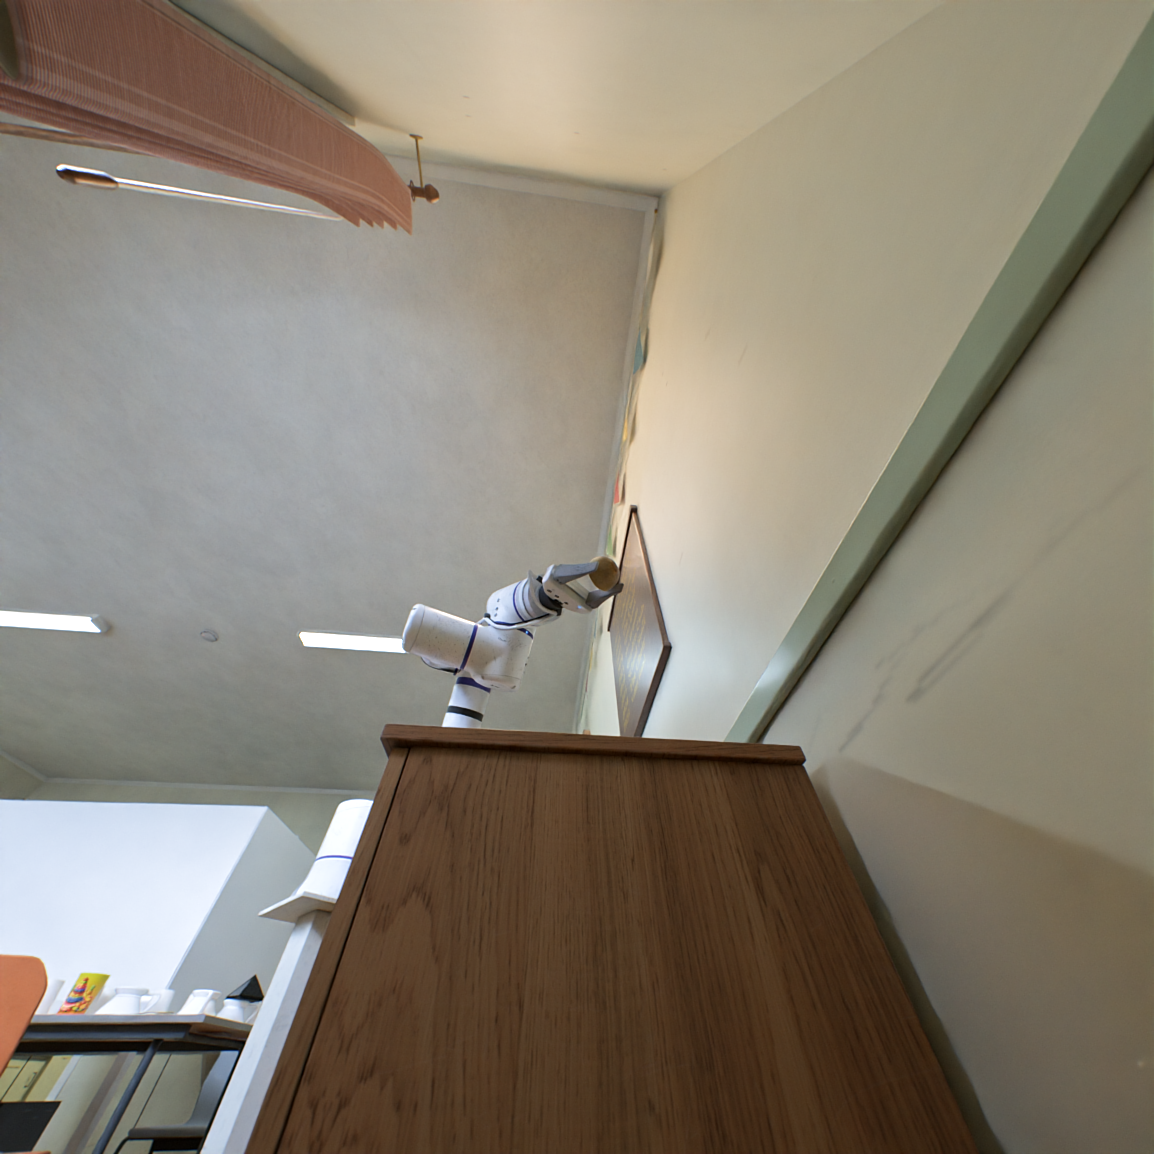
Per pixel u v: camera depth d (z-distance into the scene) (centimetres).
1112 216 25.3
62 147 159.9
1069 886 25.8
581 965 32.5
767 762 48.0
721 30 48.5
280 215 172.9
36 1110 201.0
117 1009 144.7
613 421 227.9
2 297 189.9
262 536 273.3
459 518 266.0
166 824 250.3
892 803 39.0
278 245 179.1
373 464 242.4
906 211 41.8
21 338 200.3
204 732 422.6
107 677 365.0
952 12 37.9
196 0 59.9
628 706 154.6
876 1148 27.2
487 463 242.7
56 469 242.6
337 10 56.9
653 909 35.9
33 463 240.2
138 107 47.8
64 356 205.4
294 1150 24.6
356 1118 25.8
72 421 225.3
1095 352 26.1
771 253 69.6
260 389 215.9
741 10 44.4
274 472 245.0
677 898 36.7
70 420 225.0
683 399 115.6
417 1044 28.4
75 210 171.4
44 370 209.3
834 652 48.2
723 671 78.2
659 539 132.4
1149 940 22.3
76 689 375.5
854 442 47.1
